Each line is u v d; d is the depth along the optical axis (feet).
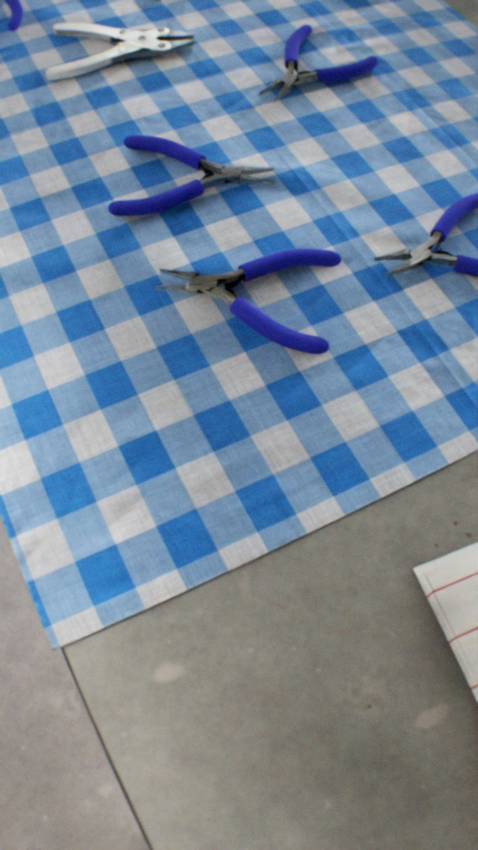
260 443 1.573
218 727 1.278
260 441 1.575
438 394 1.650
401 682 1.327
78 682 1.311
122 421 1.590
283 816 1.200
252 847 1.171
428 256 1.815
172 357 1.679
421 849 1.171
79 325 1.718
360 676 1.332
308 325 1.737
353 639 1.368
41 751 2.182
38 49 2.311
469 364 1.695
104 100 2.163
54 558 1.427
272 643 1.360
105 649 1.344
